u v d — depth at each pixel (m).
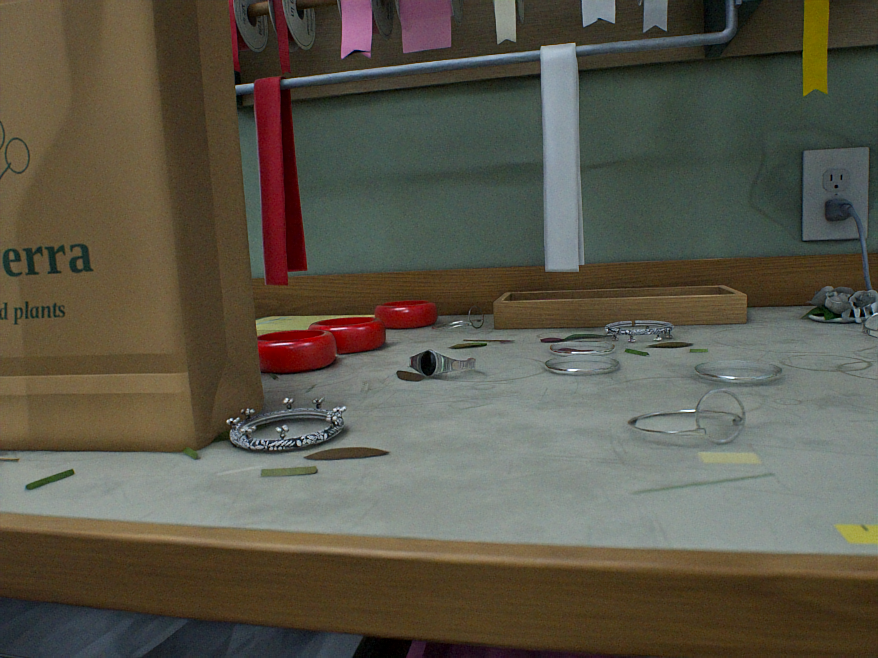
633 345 0.665
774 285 0.893
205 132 0.411
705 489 0.295
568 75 0.700
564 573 0.238
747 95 0.873
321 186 1.020
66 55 0.366
